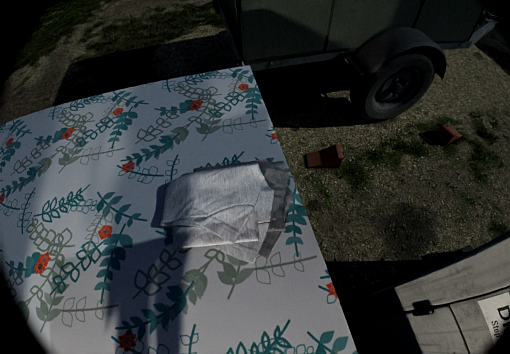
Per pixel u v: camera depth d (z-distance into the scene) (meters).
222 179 0.419
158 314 0.333
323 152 1.523
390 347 0.459
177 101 0.575
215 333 0.322
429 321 0.329
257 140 0.508
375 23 1.313
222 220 0.391
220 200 0.404
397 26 1.358
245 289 0.354
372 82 1.382
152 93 0.593
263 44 1.267
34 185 0.449
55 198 0.433
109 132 0.524
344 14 1.230
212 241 0.381
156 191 0.442
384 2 1.214
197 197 0.405
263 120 0.539
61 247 0.382
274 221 0.403
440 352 0.309
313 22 1.231
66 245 0.384
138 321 0.327
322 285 0.356
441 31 1.449
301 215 0.417
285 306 0.341
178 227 0.388
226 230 0.384
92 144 0.505
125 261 0.373
